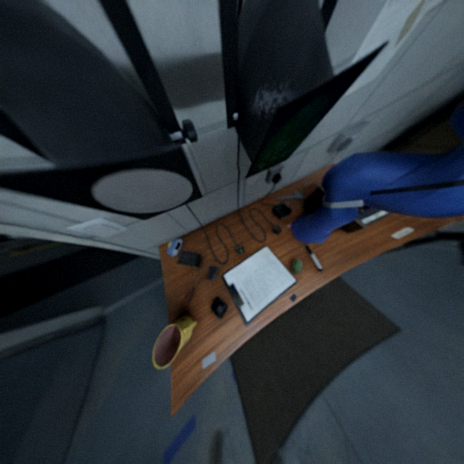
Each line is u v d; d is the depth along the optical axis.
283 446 0.886
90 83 0.117
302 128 0.200
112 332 1.214
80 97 0.112
